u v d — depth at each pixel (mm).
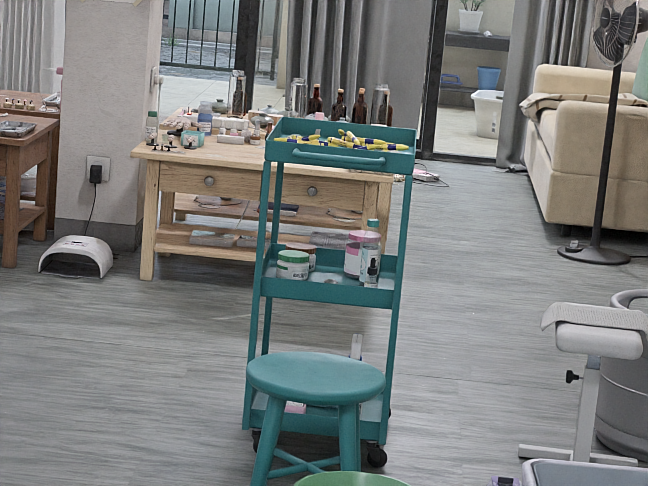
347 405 3403
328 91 8636
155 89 6104
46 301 5215
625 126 6788
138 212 5996
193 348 4846
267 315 4308
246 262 5993
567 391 4758
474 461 4093
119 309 5200
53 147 6160
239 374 4634
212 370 4648
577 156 6826
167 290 5490
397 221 6990
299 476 3880
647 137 6791
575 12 8368
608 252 6595
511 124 8551
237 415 4279
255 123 5894
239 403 4378
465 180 8161
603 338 3757
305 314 5344
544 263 6432
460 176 8265
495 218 7254
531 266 6358
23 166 5611
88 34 5831
